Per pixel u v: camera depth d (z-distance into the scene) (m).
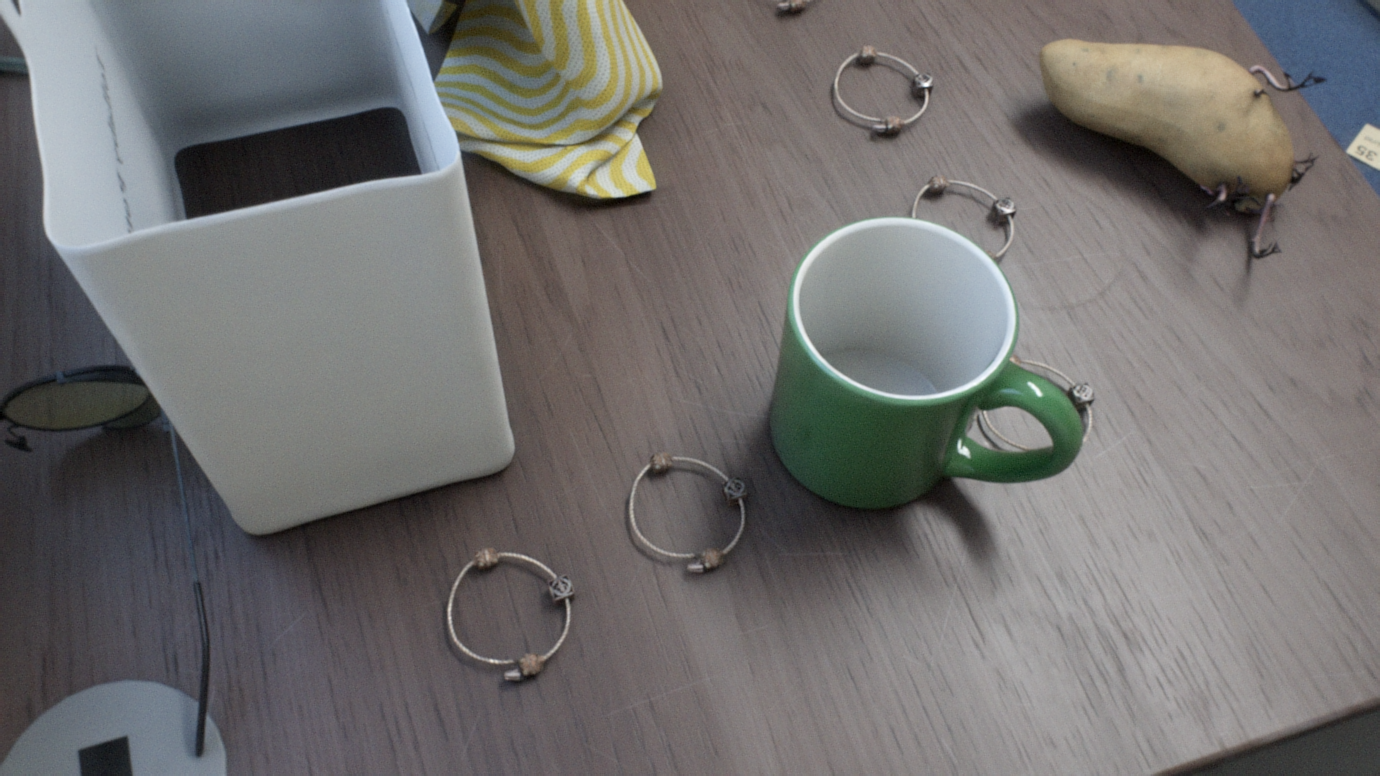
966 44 0.653
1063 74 0.600
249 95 0.584
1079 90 0.598
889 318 0.527
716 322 0.563
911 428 0.453
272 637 0.485
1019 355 0.562
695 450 0.531
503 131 0.592
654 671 0.485
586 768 0.466
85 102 0.433
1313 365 0.566
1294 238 0.600
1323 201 0.612
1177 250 0.594
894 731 0.478
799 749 0.473
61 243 0.352
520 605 0.495
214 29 0.547
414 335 0.421
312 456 0.466
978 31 0.657
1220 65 0.582
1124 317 0.574
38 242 0.568
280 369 0.414
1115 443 0.542
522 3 0.550
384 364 0.430
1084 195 0.608
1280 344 0.571
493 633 0.489
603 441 0.532
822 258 0.475
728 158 0.609
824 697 0.483
